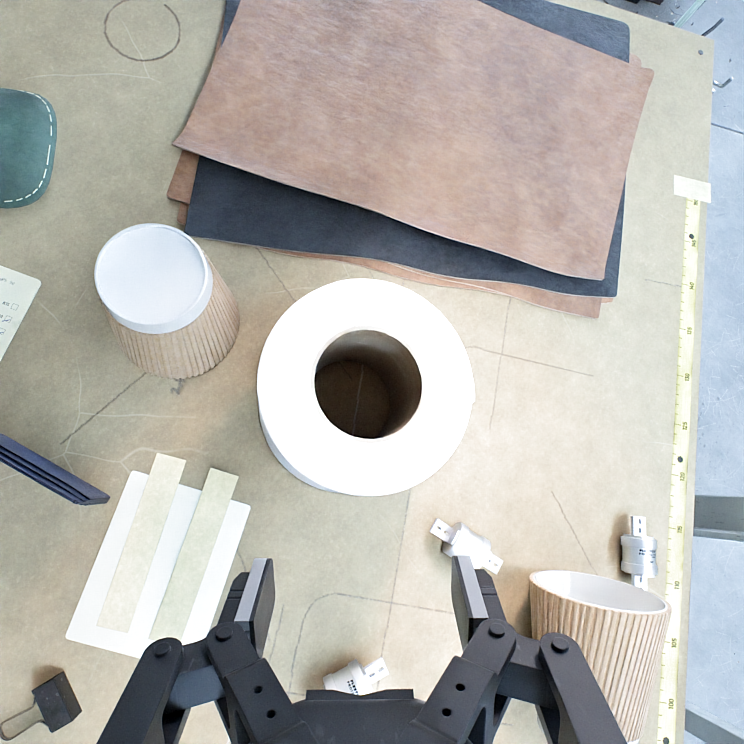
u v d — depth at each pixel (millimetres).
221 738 409
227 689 154
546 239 534
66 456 429
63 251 461
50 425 432
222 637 171
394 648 443
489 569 452
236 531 438
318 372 478
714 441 1534
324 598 441
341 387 479
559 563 481
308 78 524
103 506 426
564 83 576
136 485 432
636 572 465
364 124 524
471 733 156
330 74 529
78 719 395
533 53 577
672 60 623
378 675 421
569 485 497
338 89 527
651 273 559
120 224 474
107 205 475
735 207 1715
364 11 551
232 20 525
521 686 169
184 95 509
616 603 459
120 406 444
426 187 522
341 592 444
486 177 536
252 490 448
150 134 495
